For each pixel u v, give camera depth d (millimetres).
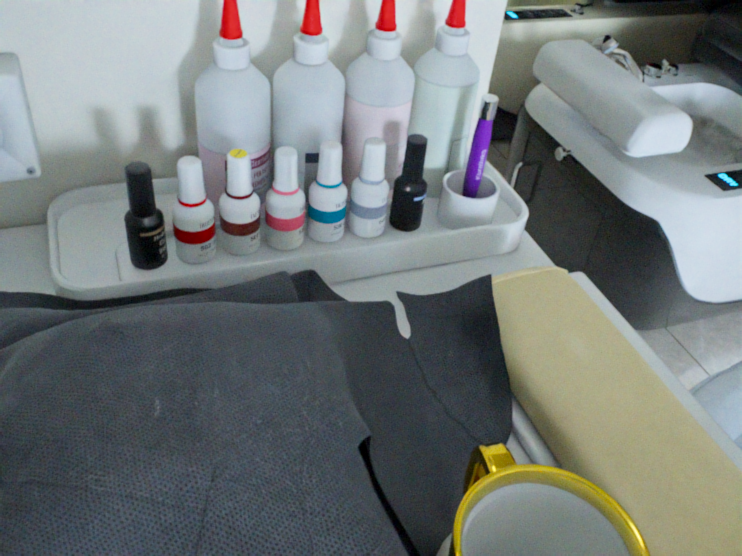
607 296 1615
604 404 443
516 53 2132
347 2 582
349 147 602
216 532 312
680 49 2350
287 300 486
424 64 588
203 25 553
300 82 540
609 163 1539
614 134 1445
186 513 310
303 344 404
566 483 348
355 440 362
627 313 1621
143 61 554
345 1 581
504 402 483
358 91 567
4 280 545
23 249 574
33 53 522
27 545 296
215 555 308
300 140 564
